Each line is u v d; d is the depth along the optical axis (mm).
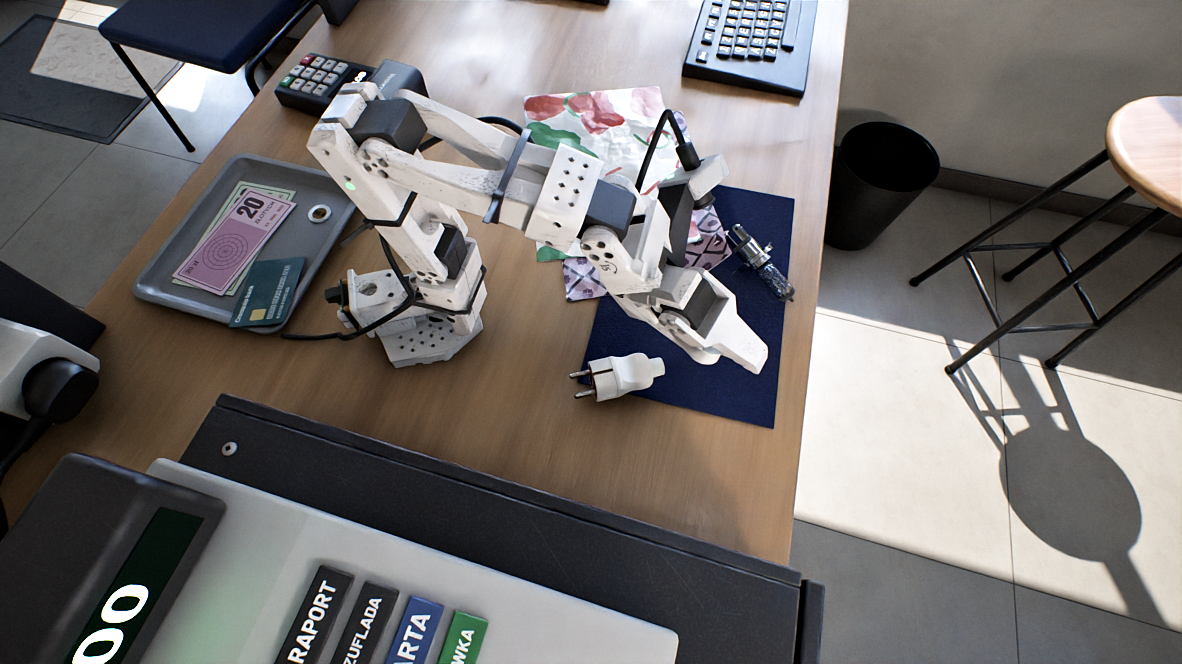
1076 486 1380
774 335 525
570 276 560
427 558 285
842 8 759
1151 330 1578
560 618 285
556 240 323
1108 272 1670
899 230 1752
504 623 279
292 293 536
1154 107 1069
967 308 1618
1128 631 1233
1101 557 1304
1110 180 1642
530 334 532
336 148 308
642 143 643
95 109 2045
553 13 762
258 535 279
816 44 725
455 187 309
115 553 223
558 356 521
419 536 349
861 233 1625
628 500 459
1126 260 1689
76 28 2269
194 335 536
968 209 1787
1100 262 1131
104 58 2179
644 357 484
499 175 316
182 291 555
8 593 214
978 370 1527
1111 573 1288
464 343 524
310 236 585
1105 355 1544
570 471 471
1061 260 1451
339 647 260
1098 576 1285
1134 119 1055
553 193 310
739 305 541
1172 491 1372
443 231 418
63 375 435
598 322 534
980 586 1279
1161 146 1022
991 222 1762
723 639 321
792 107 671
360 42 738
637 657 284
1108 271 1672
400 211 359
